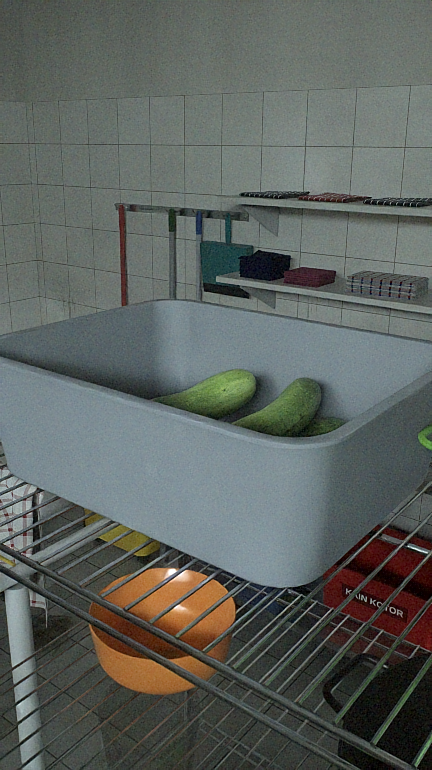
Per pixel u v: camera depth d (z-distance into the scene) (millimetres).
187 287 3214
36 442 642
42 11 3342
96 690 2446
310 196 2468
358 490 541
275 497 484
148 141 3142
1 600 2914
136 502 579
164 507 559
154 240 3266
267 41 2667
